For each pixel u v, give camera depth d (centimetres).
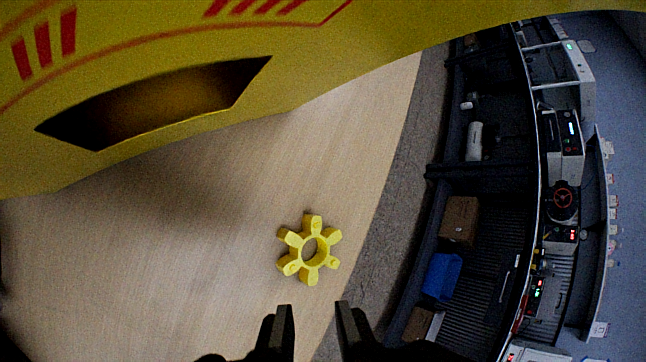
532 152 102.7
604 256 59.1
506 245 141.8
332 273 25.8
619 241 56.8
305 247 23.8
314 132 24.4
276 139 22.0
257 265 20.8
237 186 19.9
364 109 28.6
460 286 157.4
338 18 5.5
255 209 20.8
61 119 9.8
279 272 22.1
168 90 15.8
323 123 25.0
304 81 12.2
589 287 68.3
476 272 152.2
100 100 12.1
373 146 29.5
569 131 88.2
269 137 21.5
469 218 138.5
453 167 151.6
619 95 65.8
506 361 71.7
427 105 177.1
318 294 24.7
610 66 70.9
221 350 18.0
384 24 6.4
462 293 152.9
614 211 61.6
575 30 109.8
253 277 20.5
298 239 21.3
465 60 184.0
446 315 153.0
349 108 27.2
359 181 28.0
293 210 23.0
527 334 92.3
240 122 19.7
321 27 5.9
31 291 6.6
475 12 5.4
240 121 19.1
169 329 15.4
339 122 26.3
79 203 11.5
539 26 163.5
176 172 16.8
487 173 125.6
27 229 7.5
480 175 129.7
